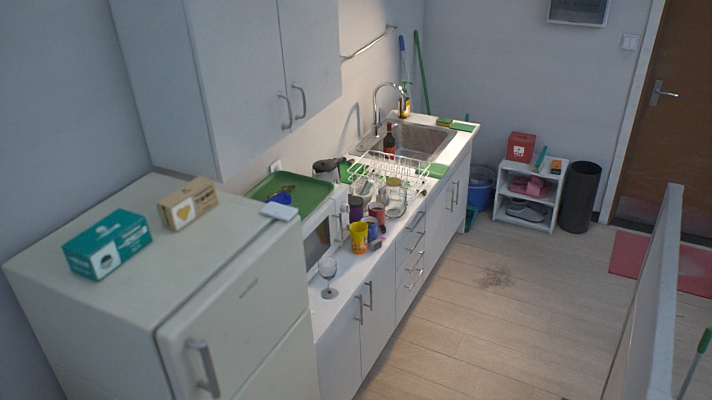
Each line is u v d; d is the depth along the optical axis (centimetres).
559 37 347.6
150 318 128.2
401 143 356.6
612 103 352.7
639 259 361.1
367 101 332.9
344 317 229.6
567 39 346.0
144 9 155.5
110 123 171.5
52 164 157.1
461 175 349.7
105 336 137.9
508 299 335.5
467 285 347.2
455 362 296.6
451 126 342.7
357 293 236.5
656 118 353.6
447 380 287.0
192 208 159.3
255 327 154.5
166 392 137.7
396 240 266.1
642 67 333.0
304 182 240.7
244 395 157.7
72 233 157.9
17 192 149.7
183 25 151.7
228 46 165.2
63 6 149.2
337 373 237.0
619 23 328.0
